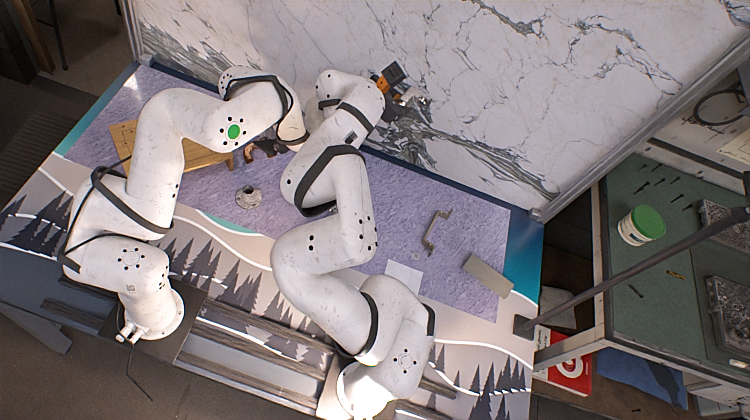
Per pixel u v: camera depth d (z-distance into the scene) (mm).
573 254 2159
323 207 796
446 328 1251
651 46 978
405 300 827
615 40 990
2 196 1855
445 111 1287
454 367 1203
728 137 1398
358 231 679
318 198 745
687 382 1412
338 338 751
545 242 2136
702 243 1431
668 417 1842
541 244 1470
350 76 998
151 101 789
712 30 916
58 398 1568
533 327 1303
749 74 1137
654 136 1465
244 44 1296
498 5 1002
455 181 1512
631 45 989
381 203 1399
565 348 1385
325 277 751
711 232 785
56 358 1625
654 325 1233
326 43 1214
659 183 1520
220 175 1313
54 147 2010
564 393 1786
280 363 1085
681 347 1219
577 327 1946
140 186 769
